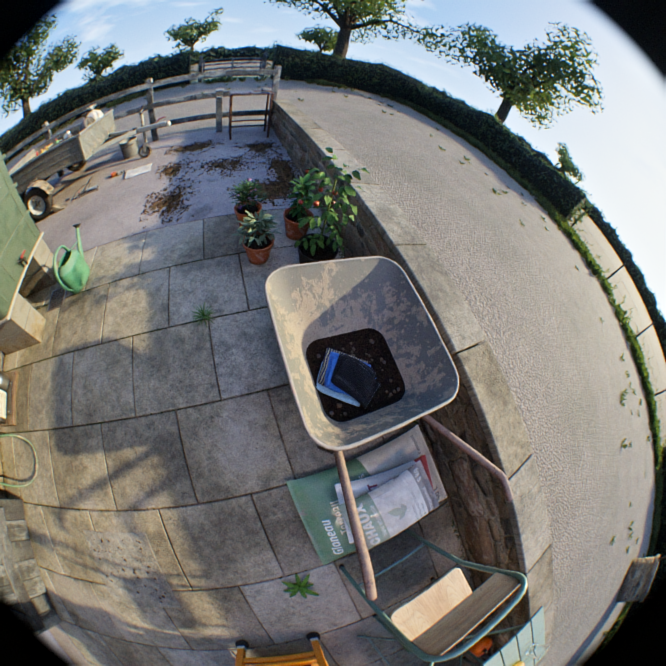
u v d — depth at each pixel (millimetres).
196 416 1053
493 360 965
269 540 845
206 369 1176
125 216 1562
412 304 1002
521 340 1819
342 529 844
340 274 1002
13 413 597
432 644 201
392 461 1030
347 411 923
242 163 2197
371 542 709
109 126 1552
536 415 1469
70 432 779
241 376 1202
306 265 939
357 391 919
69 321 1052
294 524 905
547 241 3594
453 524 994
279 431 1120
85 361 990
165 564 629
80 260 1106
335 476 971
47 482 562
